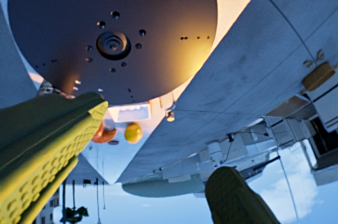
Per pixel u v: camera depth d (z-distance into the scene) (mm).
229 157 6295
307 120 4459
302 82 1512
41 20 105
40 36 120
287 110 2617
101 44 162
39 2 89
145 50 181
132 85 239
